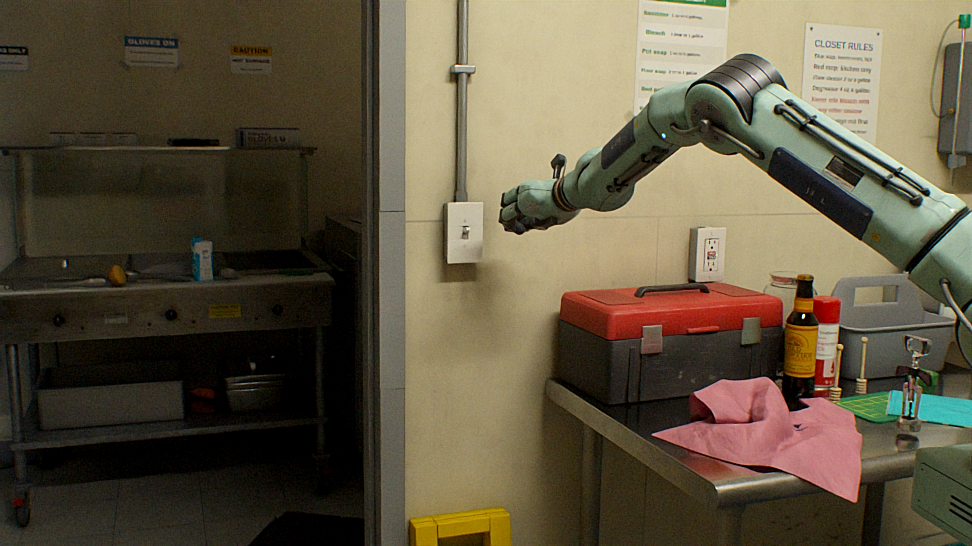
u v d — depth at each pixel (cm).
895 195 91.3
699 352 165.9
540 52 170.8
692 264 187.8
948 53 203.5
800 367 167.0
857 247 204.7
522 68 170.0
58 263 331.1
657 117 114.0
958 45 200.8
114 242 364.3
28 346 346.4
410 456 174.2
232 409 339.8
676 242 187.6
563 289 180.2
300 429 388.7
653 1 177.3
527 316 178.3
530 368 180.3
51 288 286.2
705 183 187.9
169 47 360.1
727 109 101.4
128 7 352.5
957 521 94.6
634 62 177.9
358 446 339.0
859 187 93.4
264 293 322.2
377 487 174.4
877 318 189.8
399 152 163.1
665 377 164.1
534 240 176.3
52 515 314.9
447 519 176.0
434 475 176.6
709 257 186.4
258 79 374.2
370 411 173.8
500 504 182.7
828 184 95.3
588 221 179.8
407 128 164.1
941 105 206.3
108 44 352.1
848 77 196.4
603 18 174.2
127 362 352.3
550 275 178.7
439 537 173.3
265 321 323.8
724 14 183.2
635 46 177.5
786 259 198.2
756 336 169.6
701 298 169.8
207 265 304.4
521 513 184.7
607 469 190.3
